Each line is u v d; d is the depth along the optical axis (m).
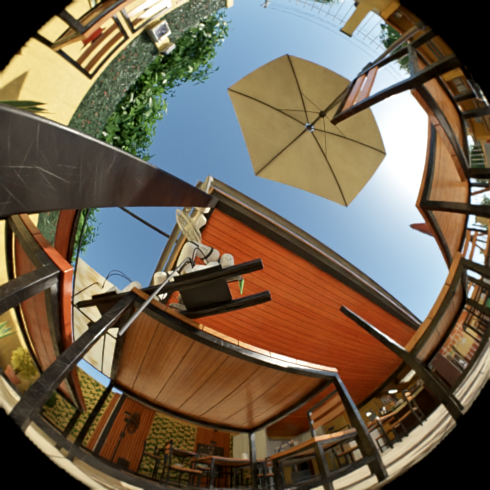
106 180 0.233
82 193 0.191
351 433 0.417
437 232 0.479
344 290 2.240
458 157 0.183
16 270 0.243
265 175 1.846
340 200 1.895
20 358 0.589
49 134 0.087
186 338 0.565
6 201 0.063
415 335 0.306
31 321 0.277
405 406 1.599
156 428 2.361
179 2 0.666
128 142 3.220
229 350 0.538
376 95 0.303
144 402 0.638
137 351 0.586
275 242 2.114
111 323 0.371
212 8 1.122
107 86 1.236
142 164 0.311
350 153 1.898
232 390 0.624
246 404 0.651
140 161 0.298
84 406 0.394
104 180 0.228
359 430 0.262
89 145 0.157
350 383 2.713
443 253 0.526
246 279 2.192
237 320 2.297
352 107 0.435
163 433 2.312
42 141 0.083
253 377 0.605
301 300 2.252
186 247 0.916
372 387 2.871
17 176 0.069
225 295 0.597
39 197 0.113
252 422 0.701
